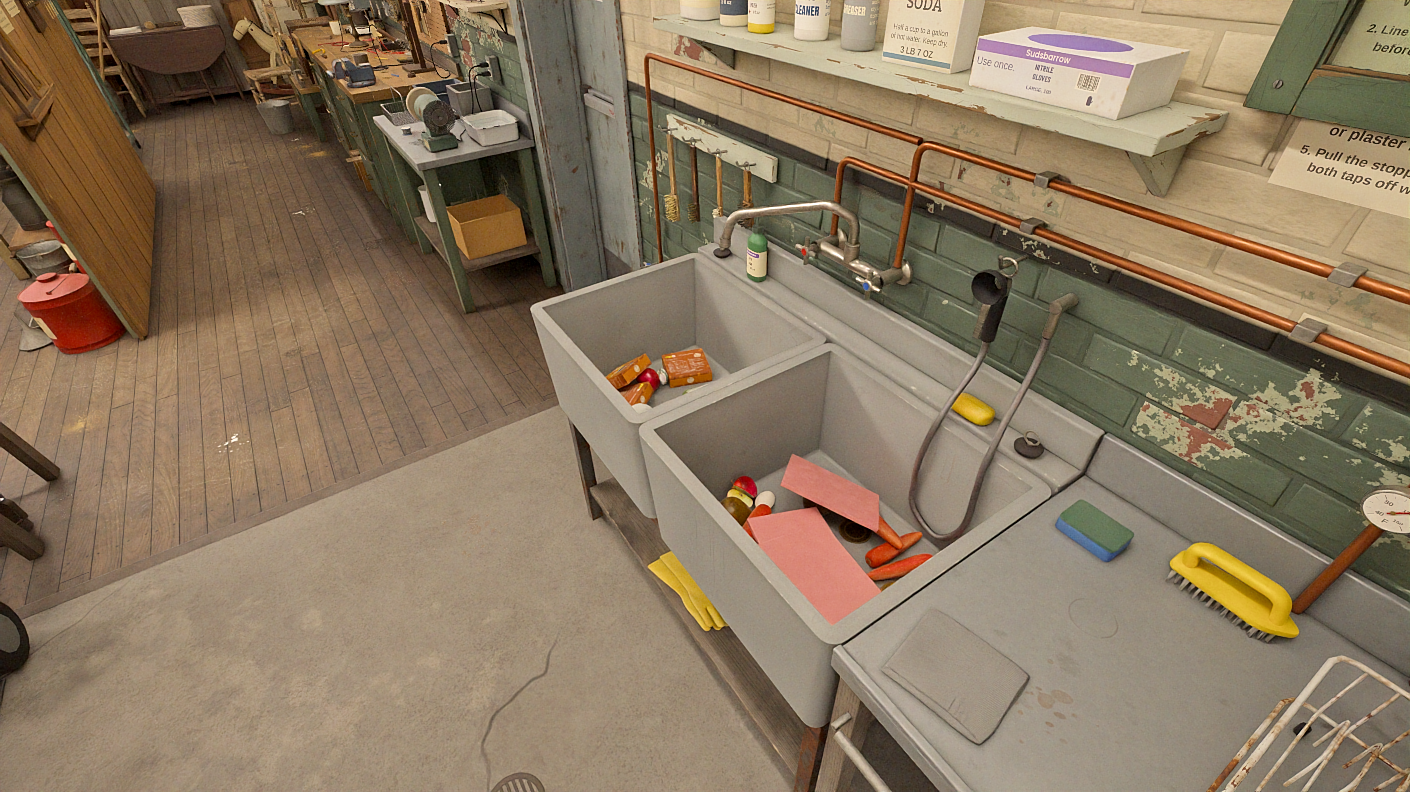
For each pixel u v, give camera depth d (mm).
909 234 1334
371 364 3017
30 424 2744
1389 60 684
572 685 1773
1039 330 1162
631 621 1922
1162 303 969
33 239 3785
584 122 2956
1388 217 732
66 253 3717
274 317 3384
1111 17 891
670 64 1796
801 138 1501
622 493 2106
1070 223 1044
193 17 6460
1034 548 1050
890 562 1400
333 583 2061
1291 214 805
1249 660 892
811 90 1420
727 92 1672
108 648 1905
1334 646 904
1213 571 964
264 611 1988
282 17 7200
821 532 1369
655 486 1361
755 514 1424
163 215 4538
